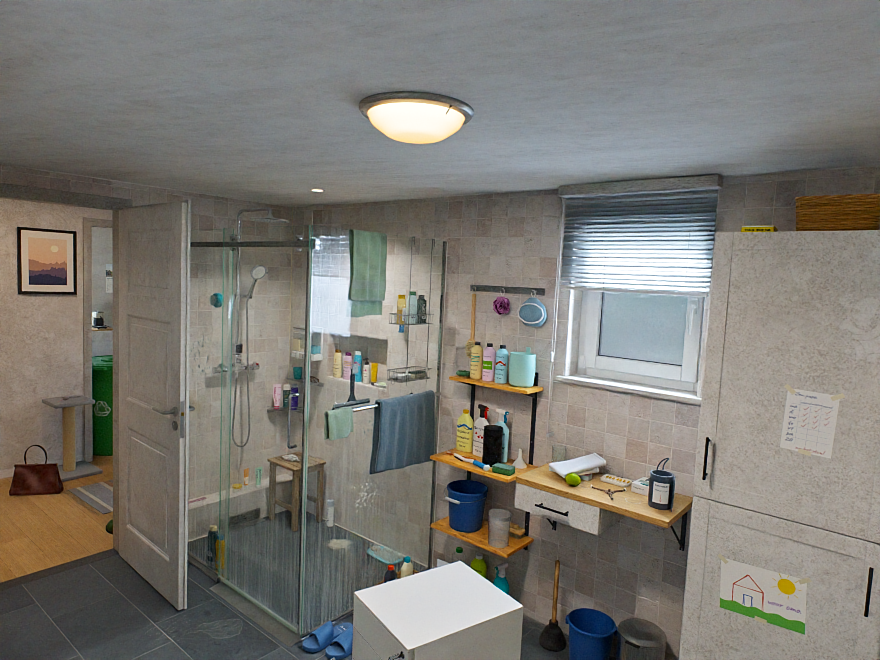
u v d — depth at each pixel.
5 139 2.355
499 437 2.959
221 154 2.459
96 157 2.665
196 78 1.482
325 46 1.233
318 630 2.799
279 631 2.871
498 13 1.044
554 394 2.967
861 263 1.841
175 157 2.575
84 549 3.612
